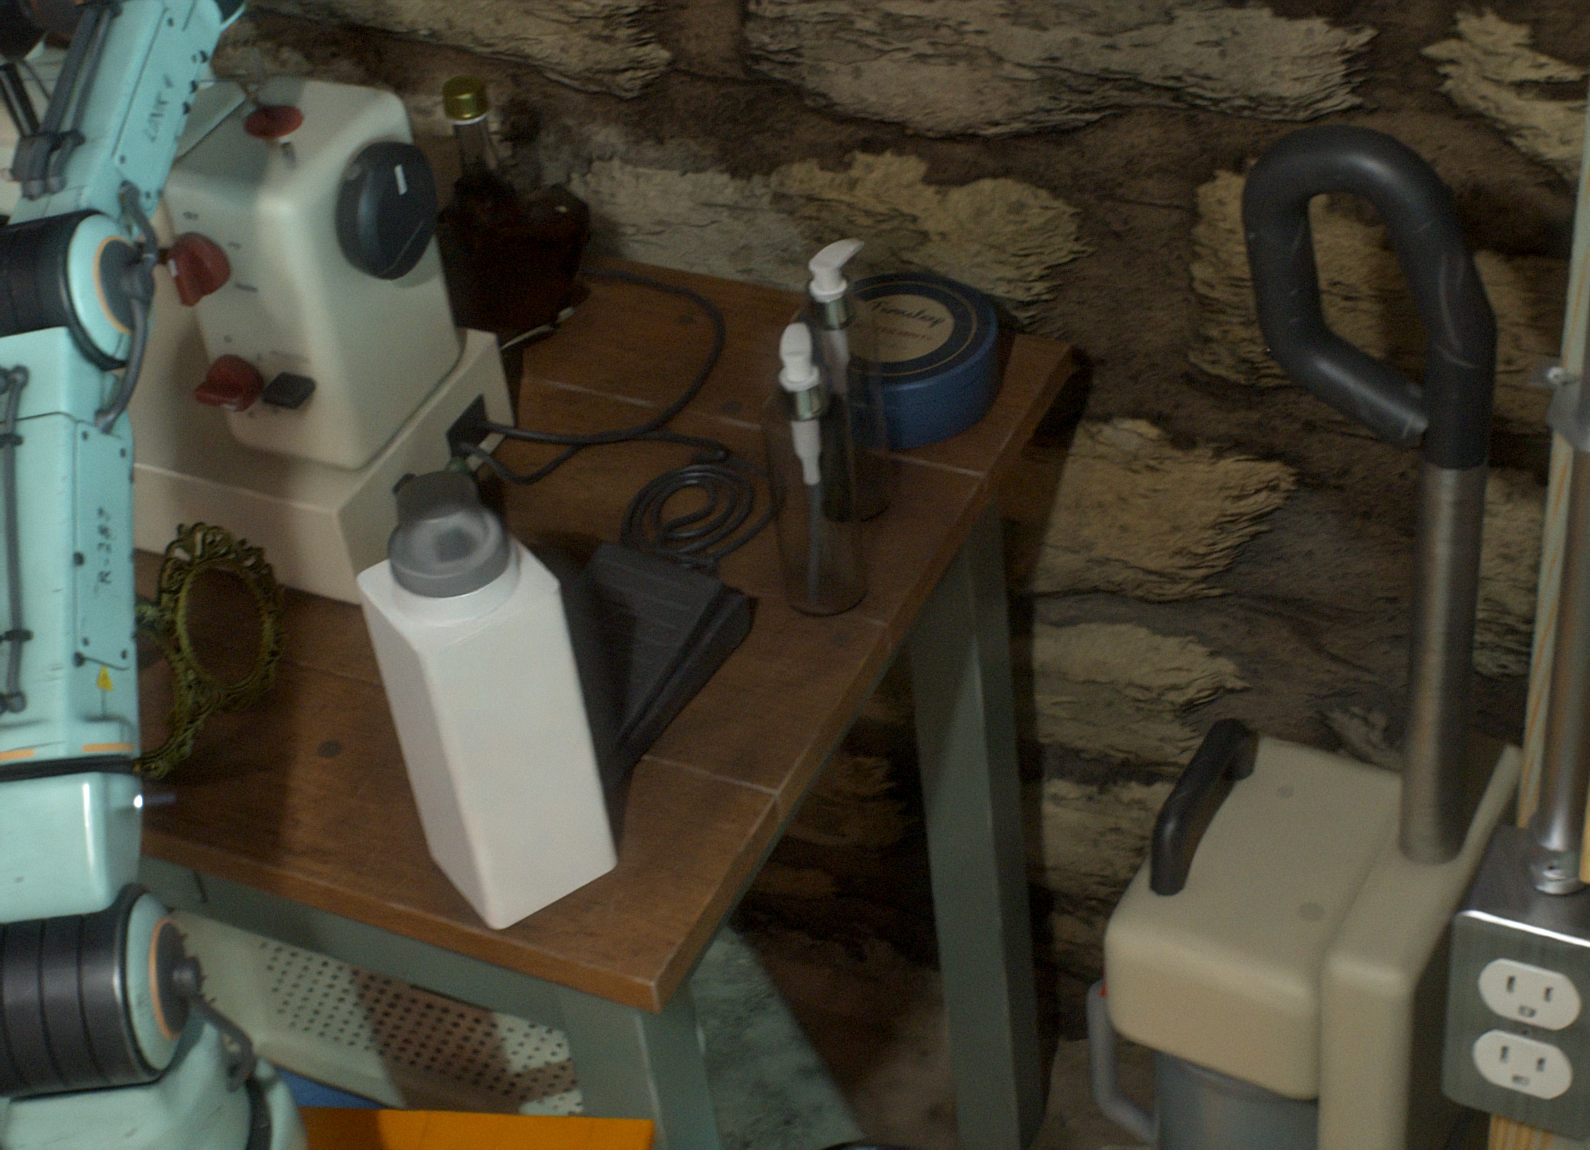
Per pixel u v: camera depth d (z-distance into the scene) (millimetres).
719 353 1728
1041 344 1703
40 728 1084
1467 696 1388
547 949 1363
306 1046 2313
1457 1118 1605
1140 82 1617
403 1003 2216
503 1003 1509
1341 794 1562
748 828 1411
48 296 1127
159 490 1590
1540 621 914
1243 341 1707
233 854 1440
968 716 1834
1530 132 1530
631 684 1459
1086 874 2092
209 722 1520
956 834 1919
